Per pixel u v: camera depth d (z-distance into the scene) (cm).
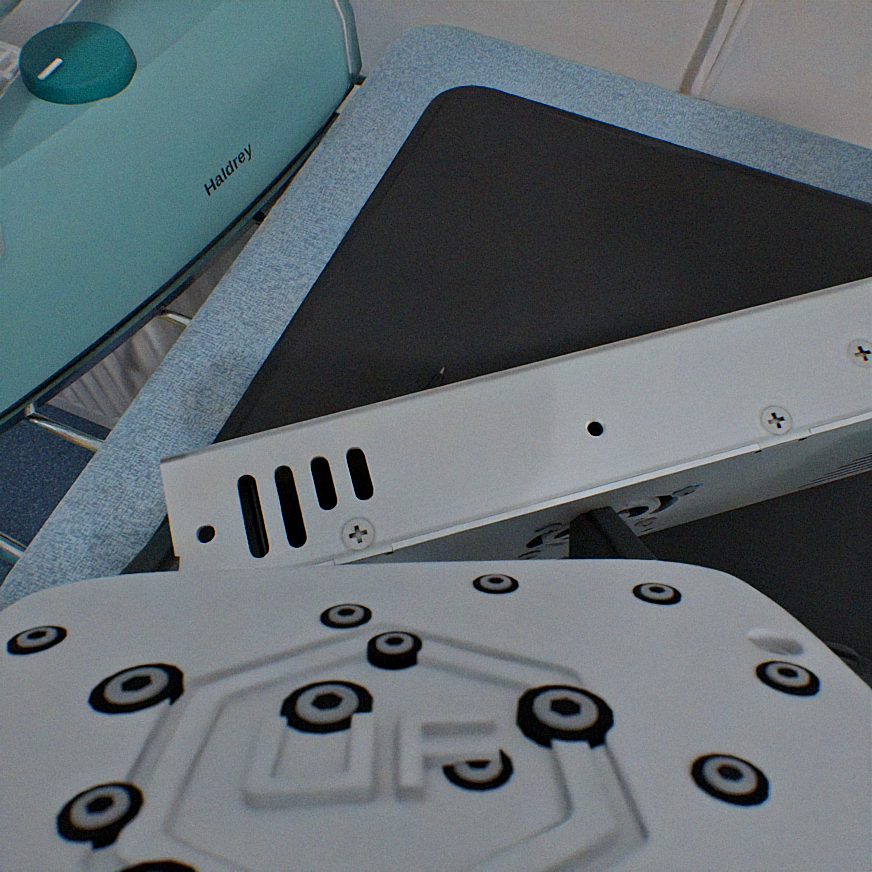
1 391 28.0
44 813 5.3
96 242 28.3
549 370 15.0
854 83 41.1
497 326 30.4
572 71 38.8
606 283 31.7
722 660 7.4
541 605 8.5
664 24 42.5
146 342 82.3
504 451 14.4
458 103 36.8
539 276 31.8
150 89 28.7
